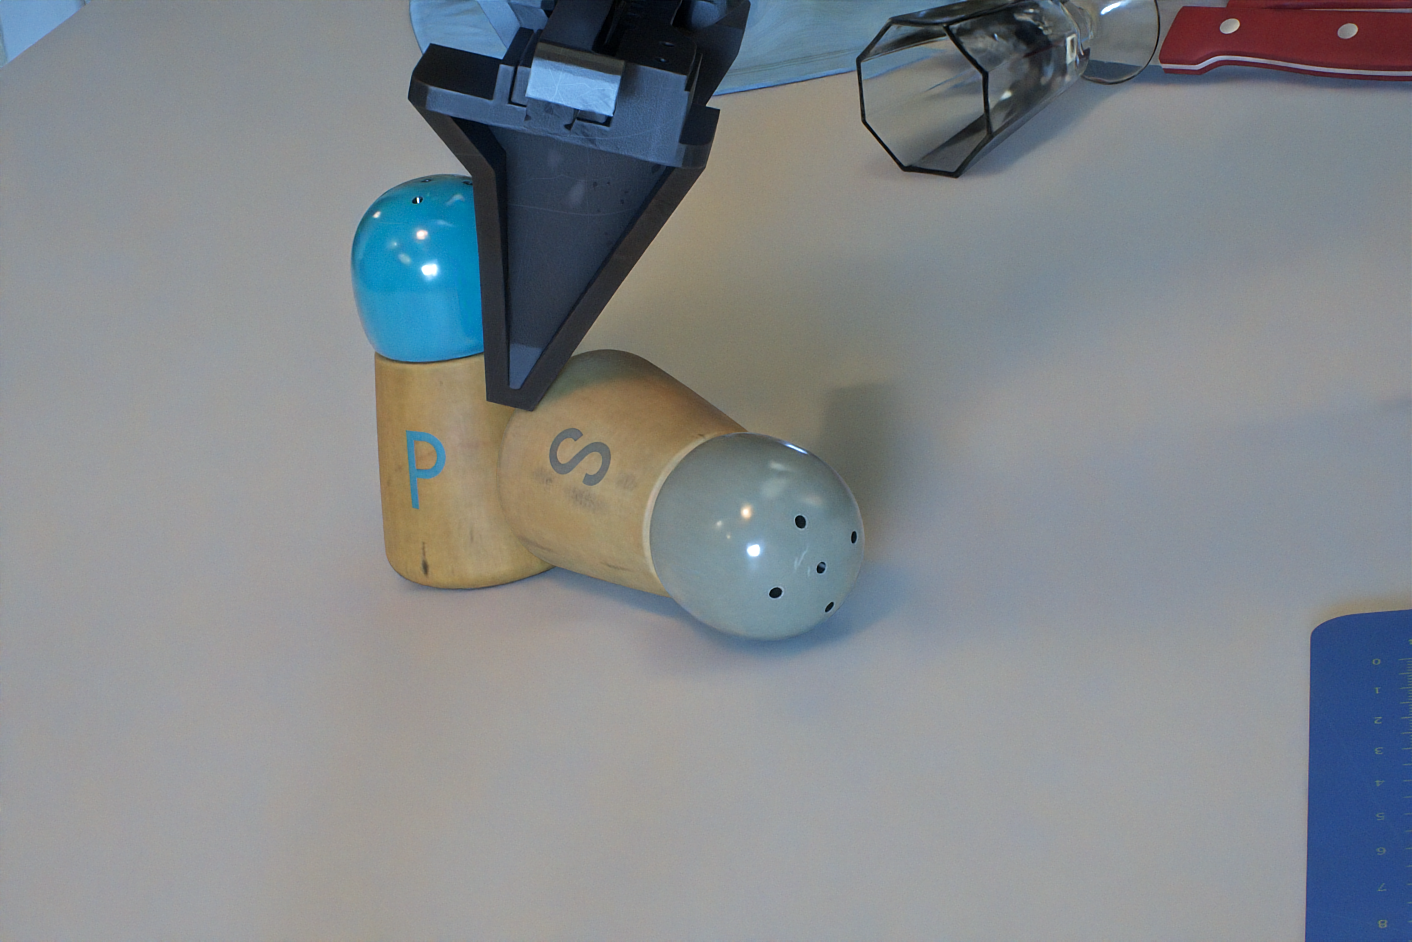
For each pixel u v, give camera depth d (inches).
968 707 25.70
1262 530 27.98
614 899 23.67
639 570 27.71
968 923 22.53
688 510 26.84
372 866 24.74
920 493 29.99
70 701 28.57
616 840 24.53
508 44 29.57
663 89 25.85
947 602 27.63
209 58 51.79
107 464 34.29
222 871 25.04
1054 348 33.03
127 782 26.81
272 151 45.50
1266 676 25.35
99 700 28.49
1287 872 22.44
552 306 27.96
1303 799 23.39
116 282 40.65
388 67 49.11
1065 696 25.60
